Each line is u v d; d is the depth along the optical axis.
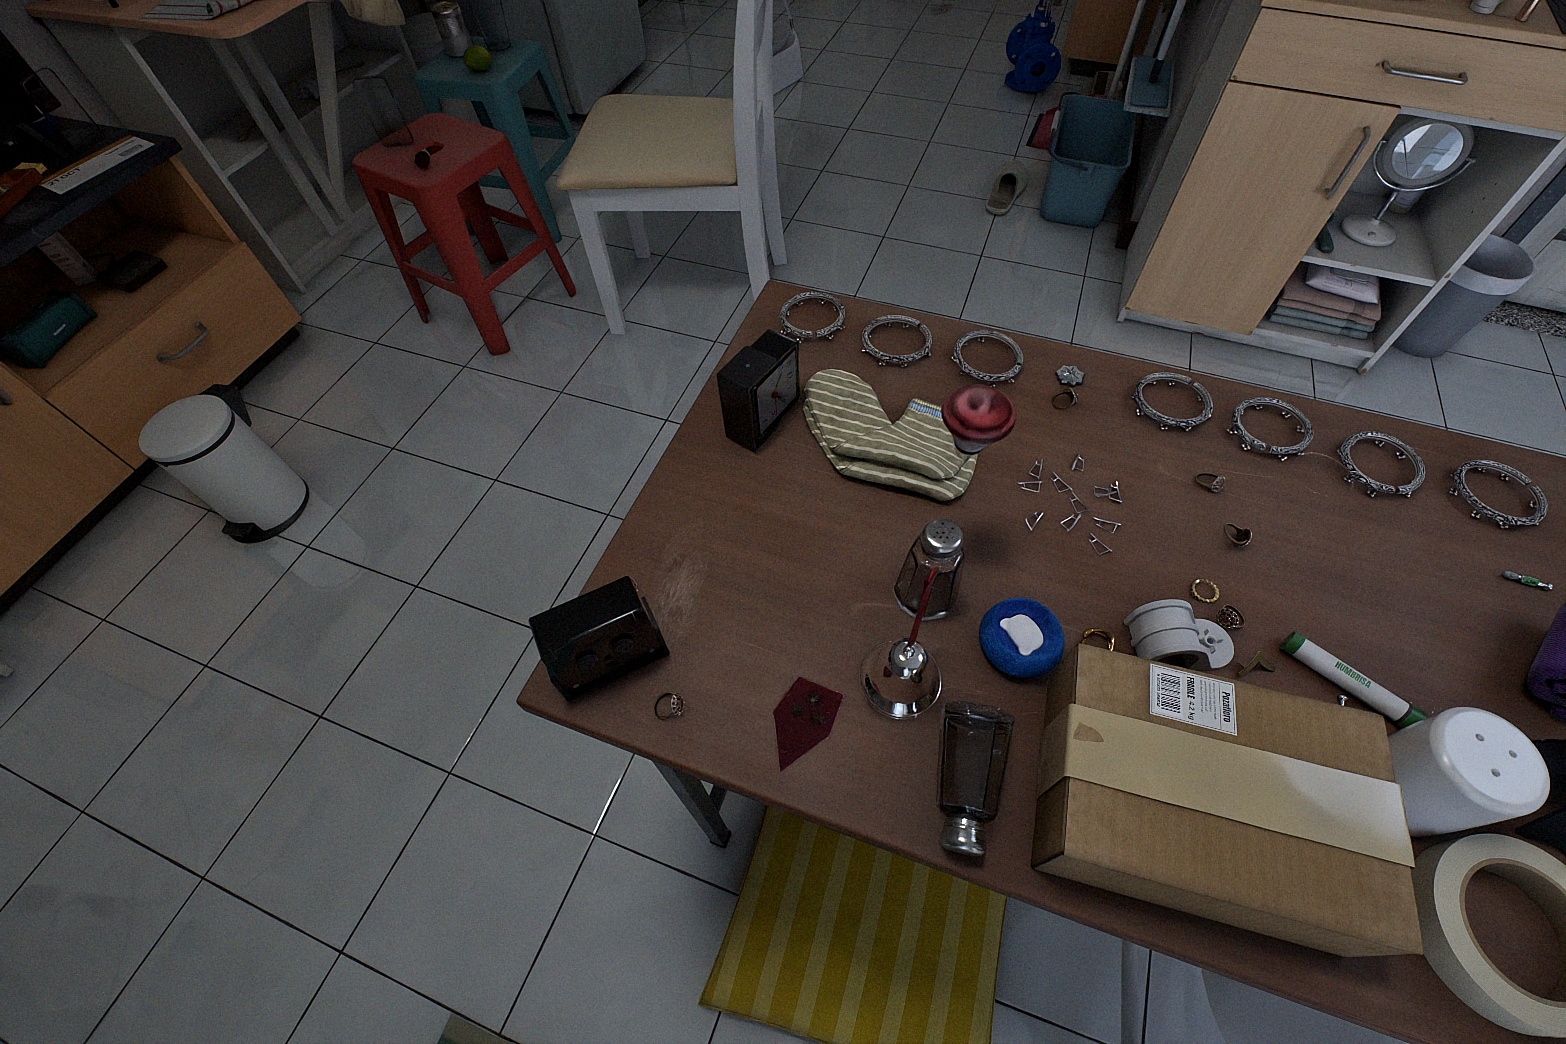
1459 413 1.631
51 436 1.382
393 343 1.862
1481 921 0.427
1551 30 1.105
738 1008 0.969
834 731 0.509
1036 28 2.418
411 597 1.419
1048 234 2.063
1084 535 0.599
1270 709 0.439
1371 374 1.710
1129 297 1.751
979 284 1.937
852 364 0.724
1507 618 0.544
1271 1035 0.624
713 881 1.112
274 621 1.395
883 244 2.052
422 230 2.159
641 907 1.093
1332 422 0.664
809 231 2.098
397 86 2.192
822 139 2.405
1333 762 0.419
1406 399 1.660
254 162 1.966
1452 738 0.413
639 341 1.838
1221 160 1.430
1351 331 1.670
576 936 1.072
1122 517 0.608
